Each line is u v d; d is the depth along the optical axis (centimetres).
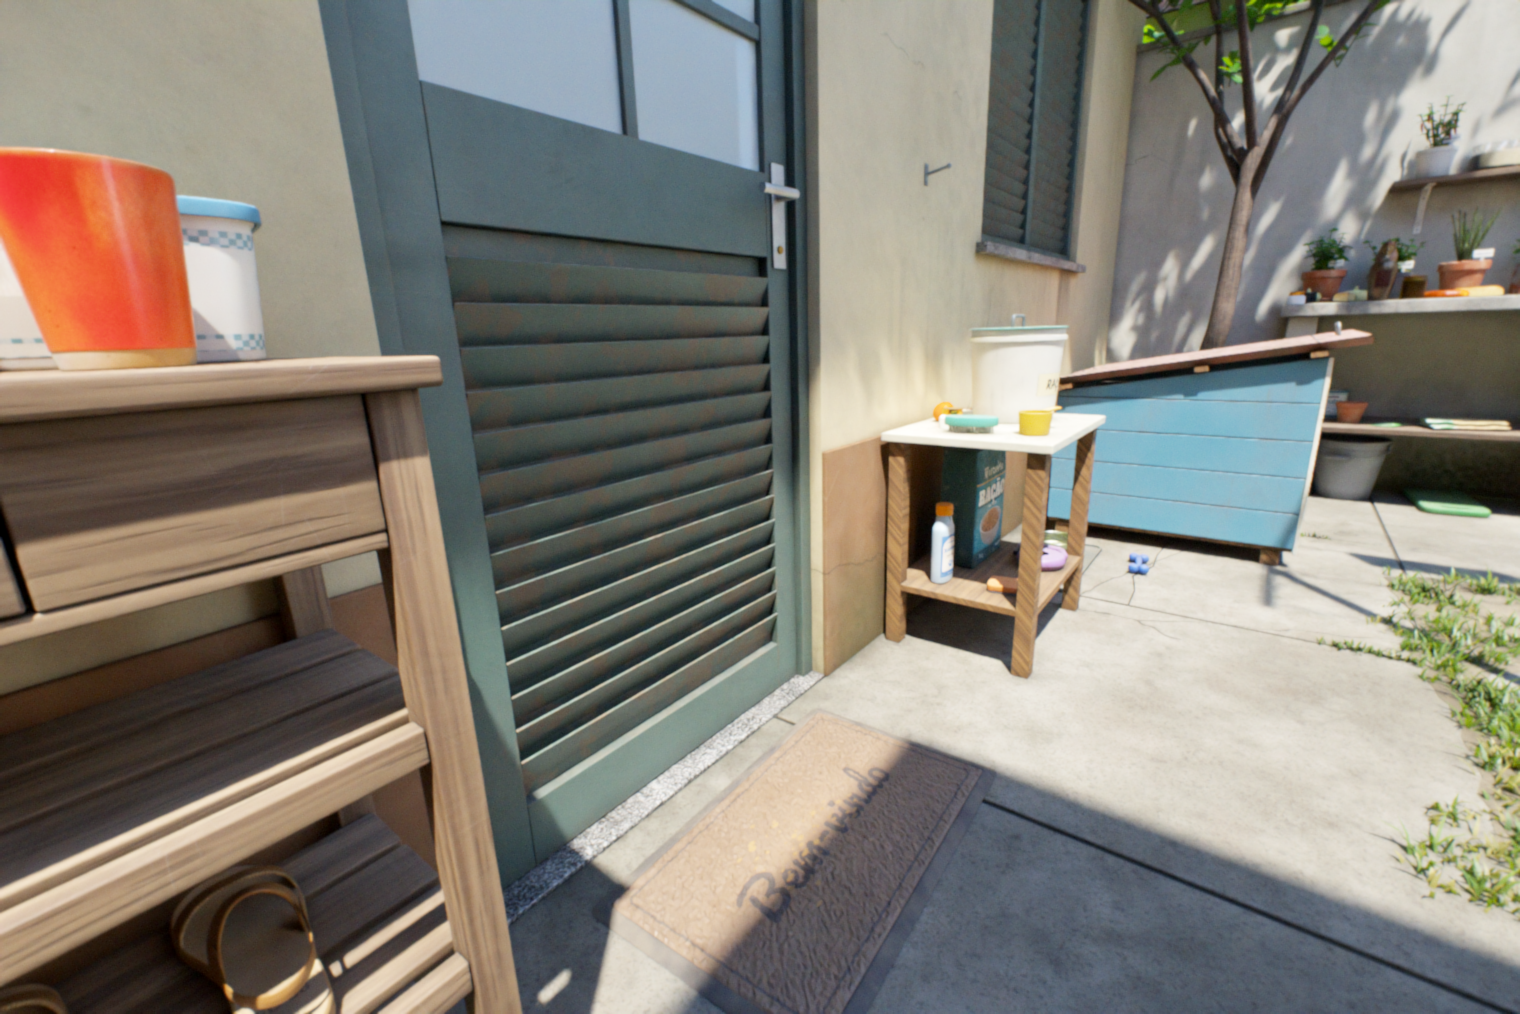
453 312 80.9
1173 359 241.8
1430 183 266.2
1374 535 244.2
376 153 71.9
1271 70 299.6
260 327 46.9
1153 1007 79.4
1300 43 291.9
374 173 70.5
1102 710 140.2
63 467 31.7
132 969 54.1
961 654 166.1
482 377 86.3
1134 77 330.7
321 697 52.7
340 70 66.8
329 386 38.7
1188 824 107.9
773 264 128.8
